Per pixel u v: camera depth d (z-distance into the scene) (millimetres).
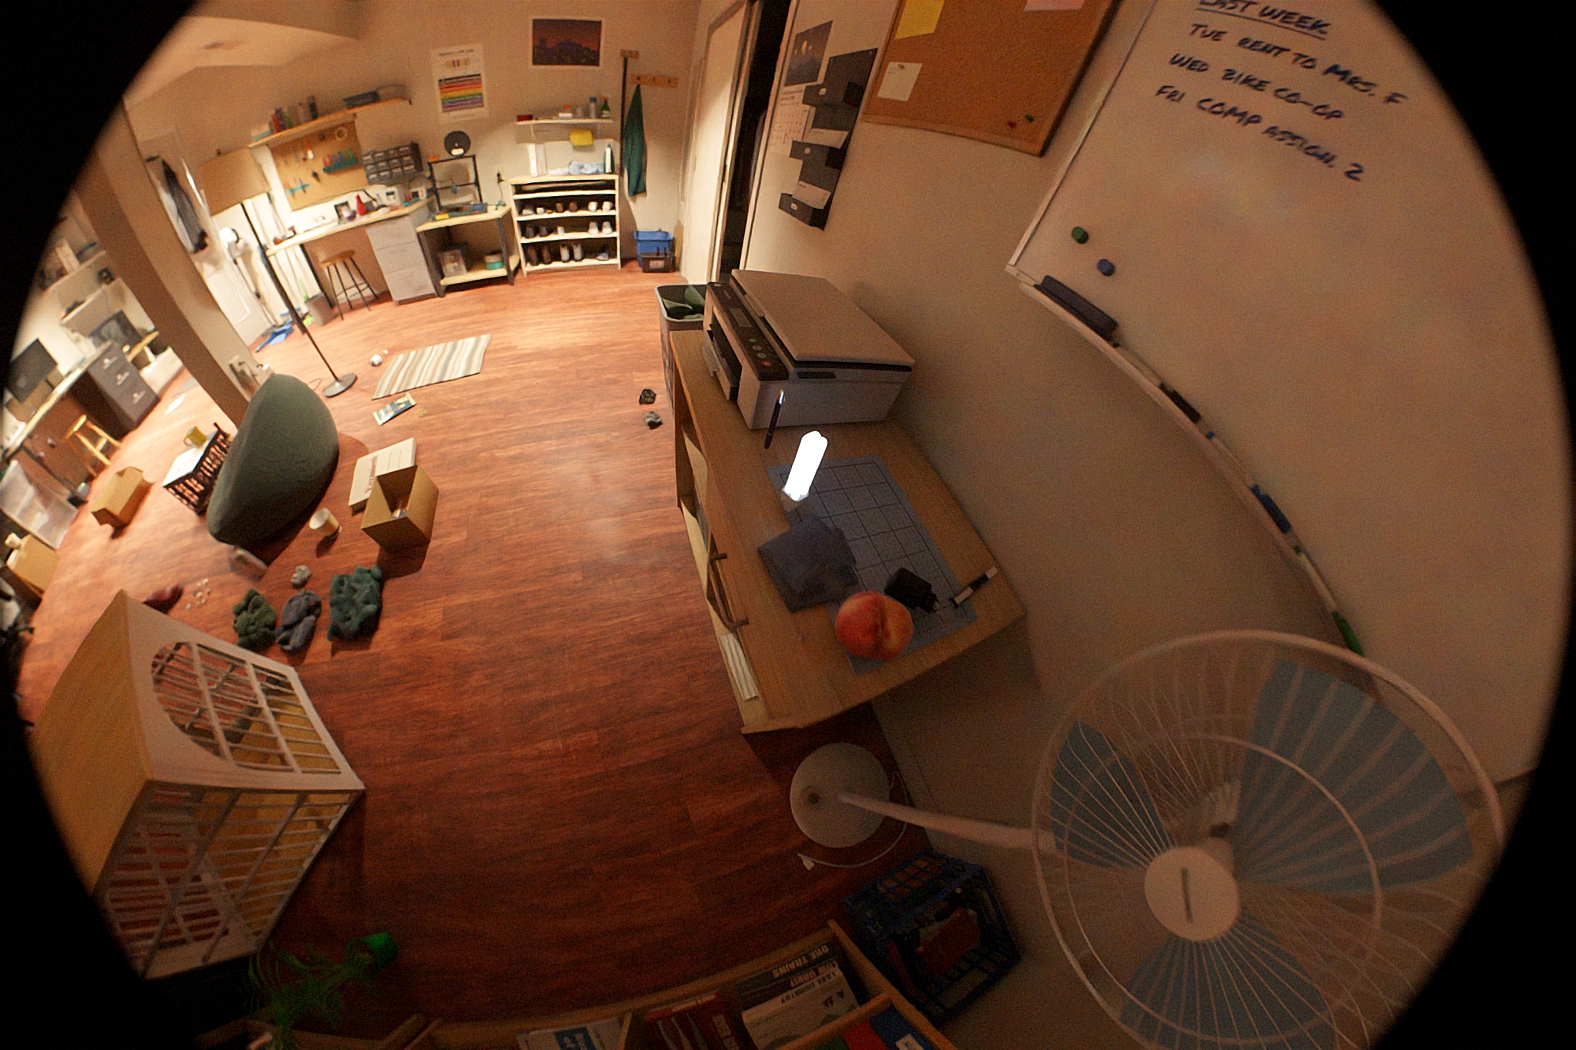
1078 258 334
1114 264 296
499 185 1834
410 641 832
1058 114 260
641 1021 408
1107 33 146
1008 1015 347
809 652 428
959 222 490
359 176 1165
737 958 595
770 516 534
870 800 732
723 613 519
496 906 520
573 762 811
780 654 419
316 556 831
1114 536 396
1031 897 515
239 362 662
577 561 1158
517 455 1344
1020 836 331
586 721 885
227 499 558
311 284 1495
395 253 1534
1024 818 559
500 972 413
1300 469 170
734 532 504
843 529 548
